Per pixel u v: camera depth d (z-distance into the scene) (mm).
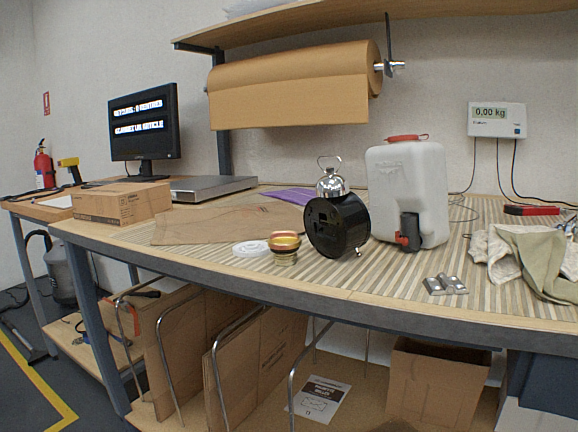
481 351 1029
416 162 497
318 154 1272
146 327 895
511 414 823
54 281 2057
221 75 1149
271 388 1185
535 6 702
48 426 1103
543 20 761
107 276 2369
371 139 1154
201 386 1189
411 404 977
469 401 870
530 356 354
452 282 409
